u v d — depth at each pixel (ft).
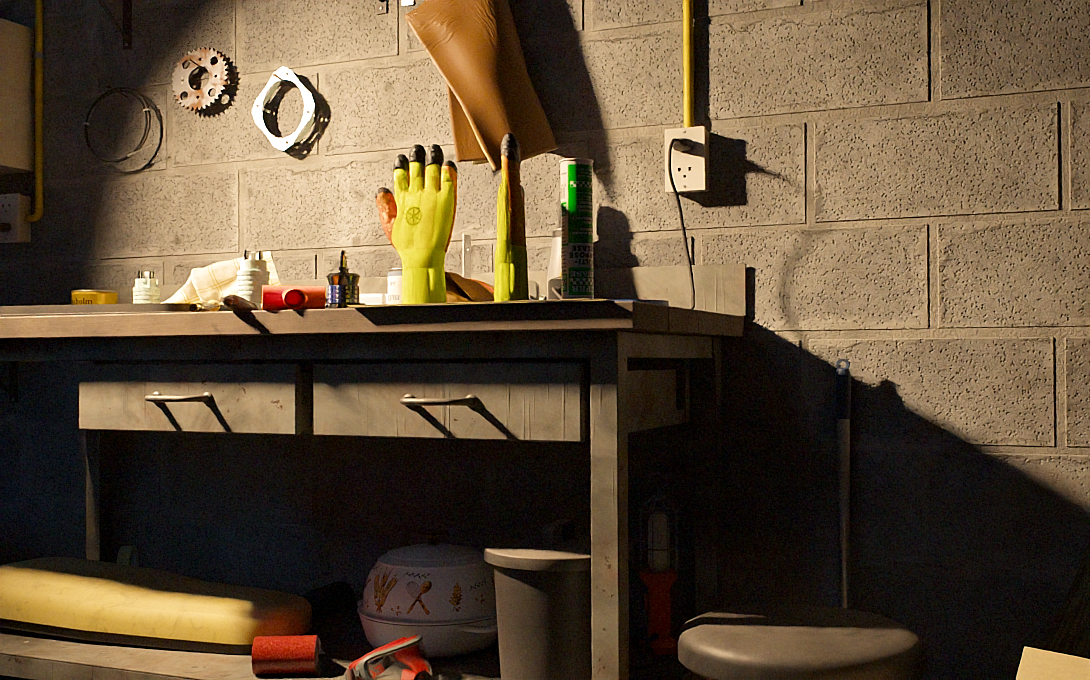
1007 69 6.199
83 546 8.741
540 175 7.273
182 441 8.381
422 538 7.591
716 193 6.827
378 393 5.580
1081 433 6.046
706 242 6.852
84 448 8.742
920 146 6.374
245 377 5.891
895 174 6.424
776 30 6.694
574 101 7.190
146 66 8.533
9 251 9.064
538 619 5.414
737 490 6.765
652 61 6.988
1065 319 6.081
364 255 7.786
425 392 5.478
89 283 8.734
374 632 6.445
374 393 5.589
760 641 4.741
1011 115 6.191
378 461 7.726
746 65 6.762
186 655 6.485
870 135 6.480
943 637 6.310
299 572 7.968
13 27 8.773
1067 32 6.085
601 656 5.119
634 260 7.023
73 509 8.796
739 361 6.764
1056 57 6.105
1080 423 6.049
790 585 6.641
